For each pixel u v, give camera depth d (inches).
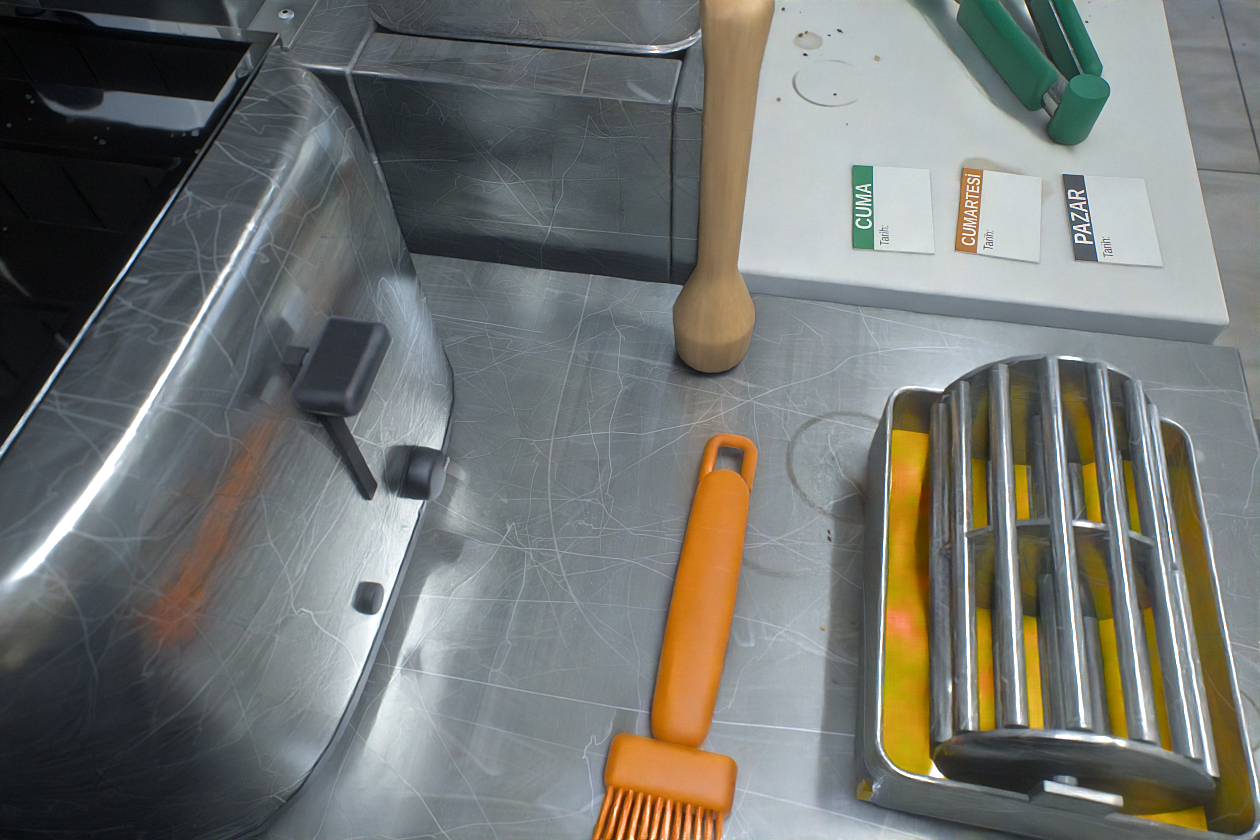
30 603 8.83
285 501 11.86
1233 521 16.71
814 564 16.50
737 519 16.35
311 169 12.11
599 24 18.14
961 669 12.48
